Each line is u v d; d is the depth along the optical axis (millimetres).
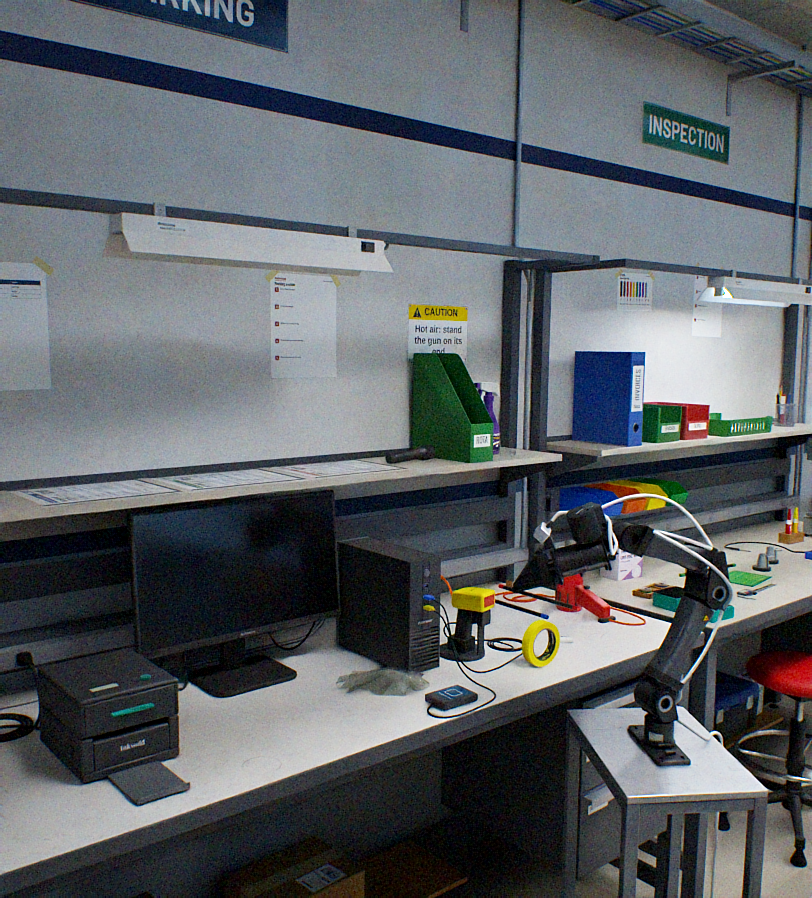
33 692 2063
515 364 2984
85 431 2133
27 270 2015
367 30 2545
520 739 2461
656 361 3570
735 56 3606
